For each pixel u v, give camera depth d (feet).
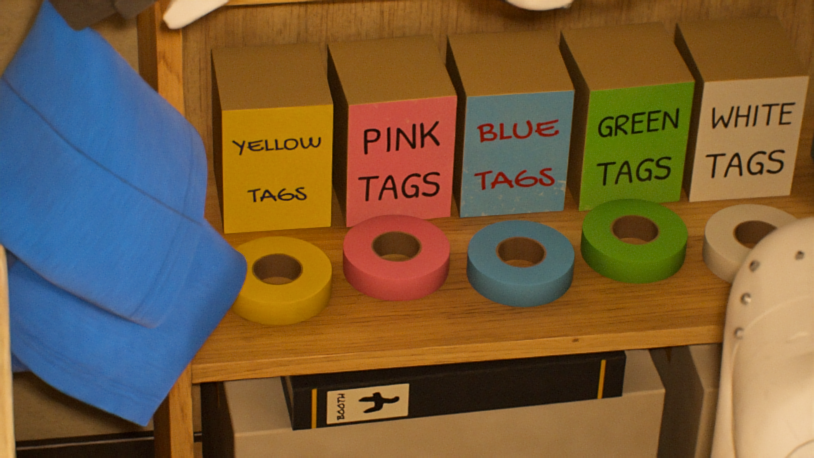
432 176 6.777
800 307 3.782
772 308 3.818
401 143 6.683
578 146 6.847
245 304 6.444
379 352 6.385
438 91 6.636
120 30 6.827
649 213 6.793
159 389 4.792
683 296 6.618
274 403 6.651
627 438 6.838
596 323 6.510
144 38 6.332
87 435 7.730
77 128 4.355
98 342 4.652
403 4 6.886
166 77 5.723
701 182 6.937
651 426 6.827
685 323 6.523
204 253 4.675
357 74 6.691
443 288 6.612
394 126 6.642
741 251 6.663
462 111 6.705
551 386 6.643
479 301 6.570
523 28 7.002
